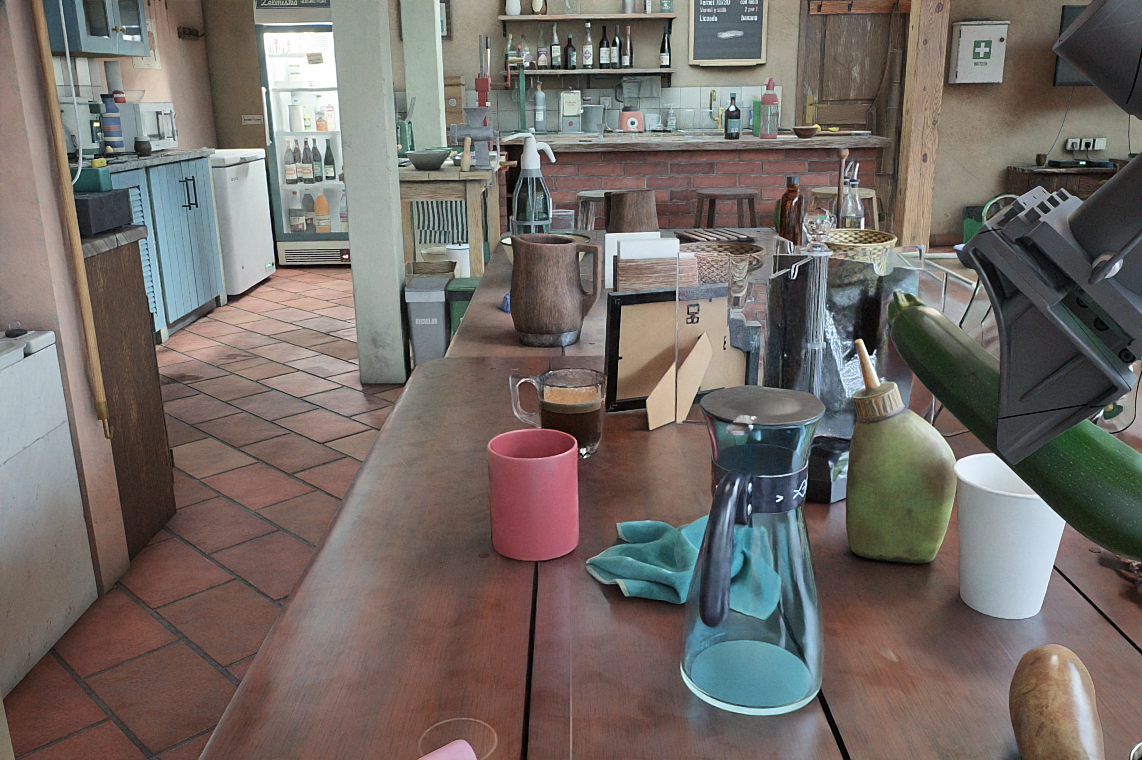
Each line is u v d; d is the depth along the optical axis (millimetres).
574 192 5477
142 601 2423
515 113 7276
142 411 2706
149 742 1890
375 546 907
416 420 1253
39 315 2249
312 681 700
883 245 2225
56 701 2022
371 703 673
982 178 7456
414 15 5362
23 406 2121
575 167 5438
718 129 7197
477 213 4345
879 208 7552
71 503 2317
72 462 2324
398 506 993
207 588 2480
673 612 785
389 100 3932
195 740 1894
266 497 3032
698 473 1068
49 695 2043
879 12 7125
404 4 5346
